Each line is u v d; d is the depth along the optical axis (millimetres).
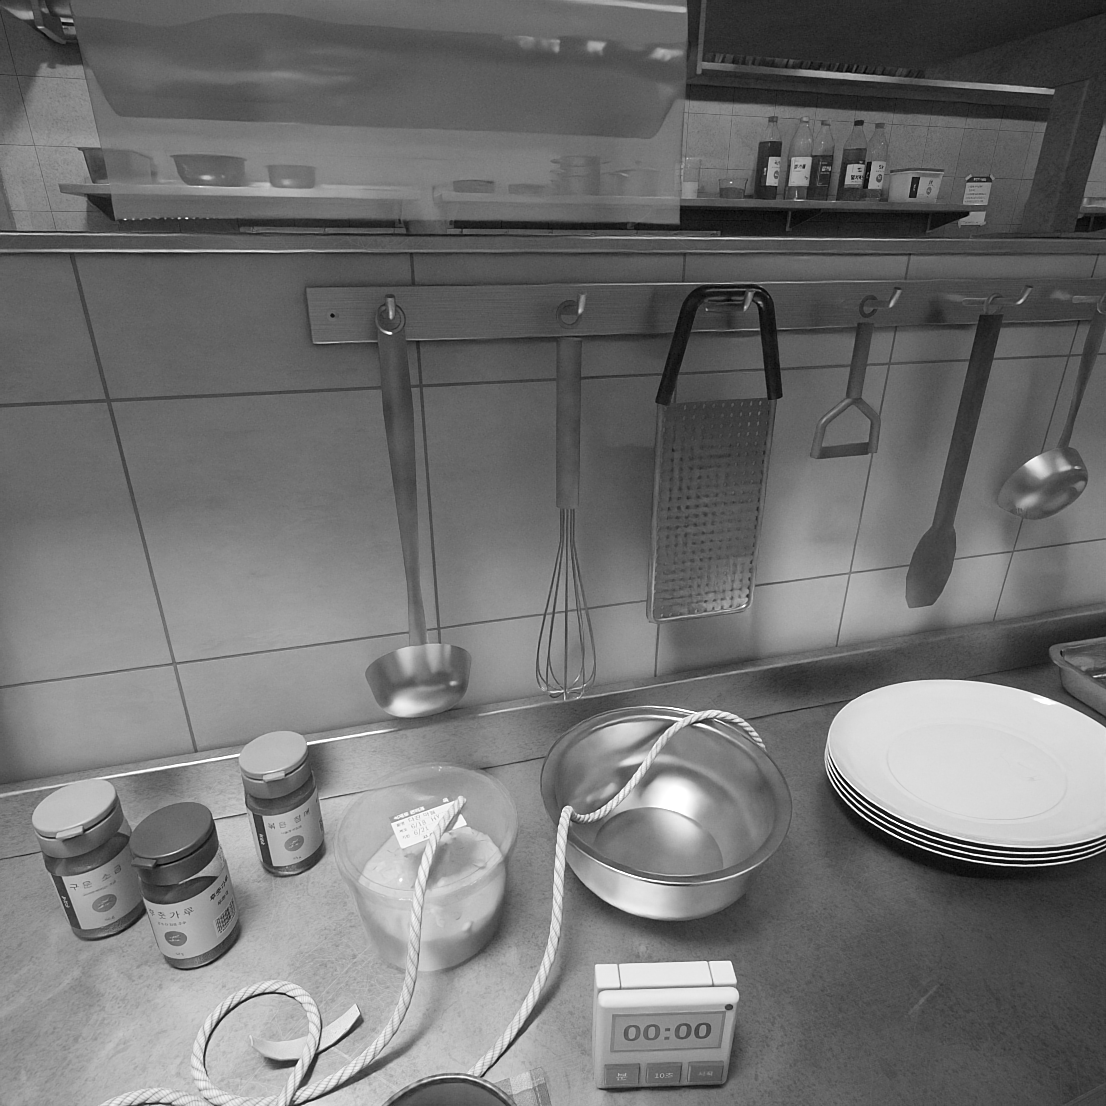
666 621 593
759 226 3151
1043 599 775
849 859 538
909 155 3217
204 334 452
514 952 466
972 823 535
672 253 515
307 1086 386
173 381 458
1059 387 665
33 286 418
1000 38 654
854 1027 422
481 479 542
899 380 613
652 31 377
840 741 608
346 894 507
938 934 479
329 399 489
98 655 513
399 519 484
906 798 560
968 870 528
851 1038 416
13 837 530
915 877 522
